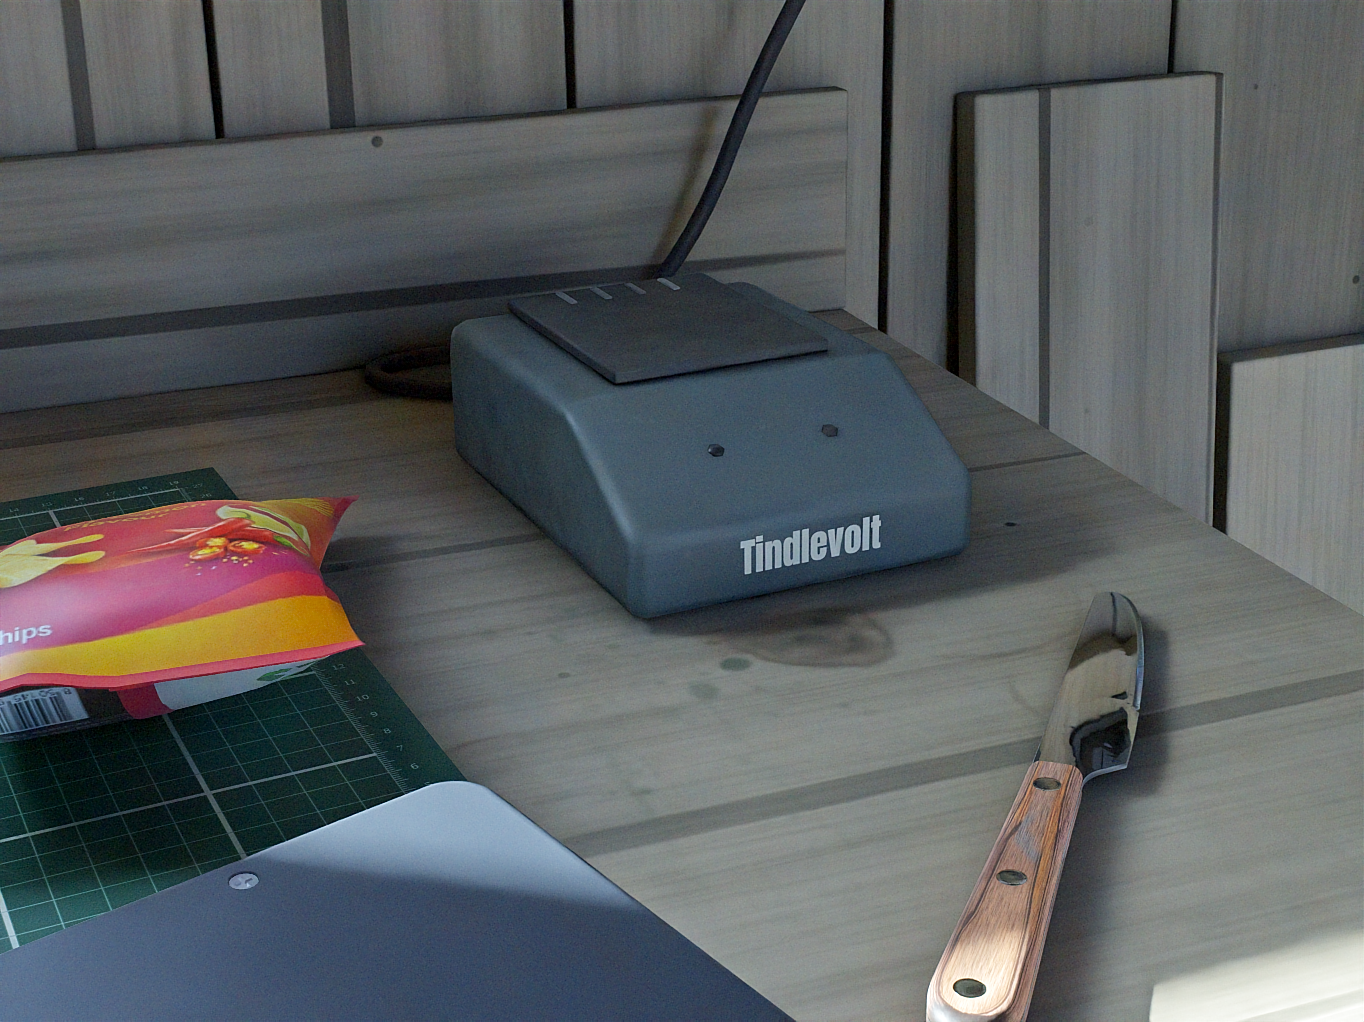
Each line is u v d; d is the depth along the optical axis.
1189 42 0.879
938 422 0.710
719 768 0.482
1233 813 0.459
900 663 0.533
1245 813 0.459
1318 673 0.523
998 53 0.846
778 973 0.404
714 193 0.779
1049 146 0.847
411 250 0.769
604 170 0.785
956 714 0.506
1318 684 0.517
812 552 0.566
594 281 0.799
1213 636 0.545
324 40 0.749
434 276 0.776
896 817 0.460
